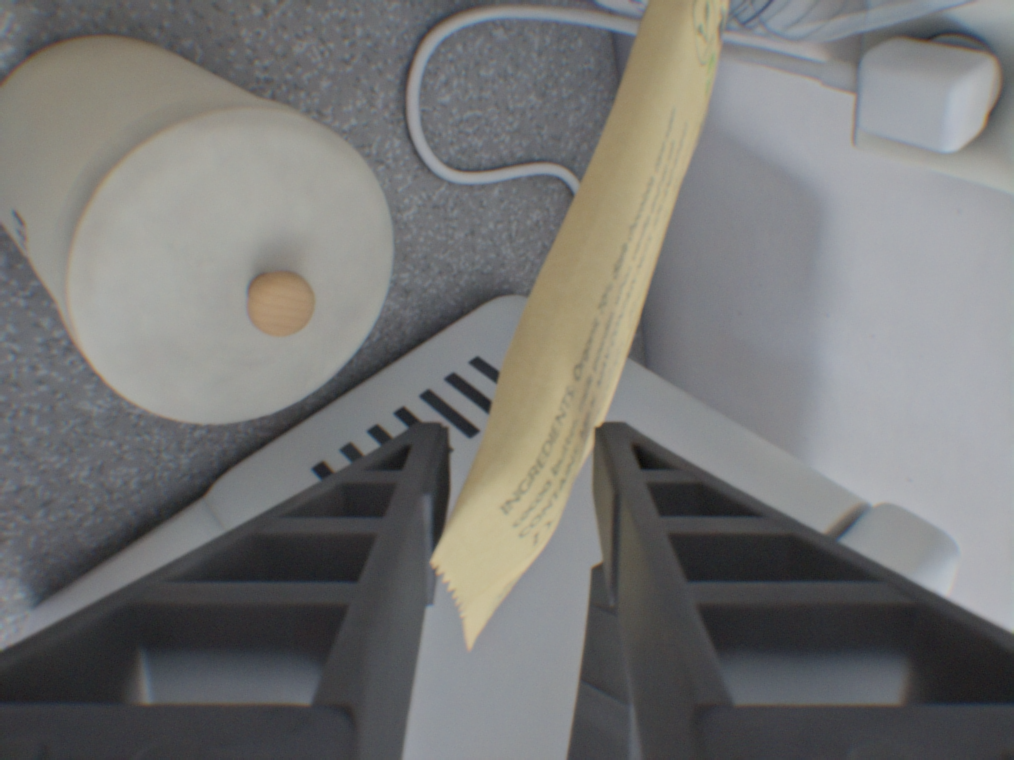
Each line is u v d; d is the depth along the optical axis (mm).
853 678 76
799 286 507
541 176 522
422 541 101
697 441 407
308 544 89
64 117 271
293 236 263
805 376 549
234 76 374
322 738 57
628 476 104
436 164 458
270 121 248
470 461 424
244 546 88
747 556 89
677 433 413
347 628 70
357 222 279
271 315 250
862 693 77
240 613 75
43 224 258
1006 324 409
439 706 331
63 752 55
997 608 526
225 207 246
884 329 472
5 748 55
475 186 492
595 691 167
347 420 464
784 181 470
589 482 400
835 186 444
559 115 509
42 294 364
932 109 304
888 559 342
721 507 99
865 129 332
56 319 372
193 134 236
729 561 89
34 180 268
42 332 371
